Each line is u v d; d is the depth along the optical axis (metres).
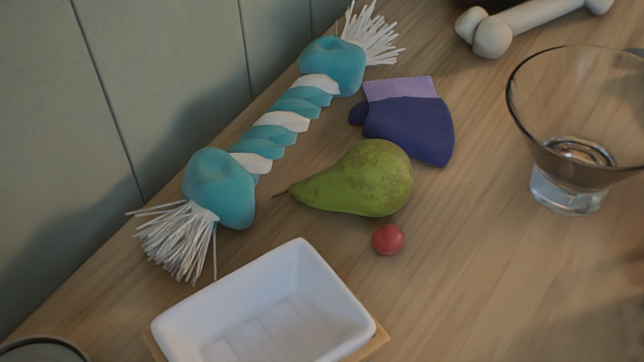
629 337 0.442
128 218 0.571
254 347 0.422
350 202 0.480
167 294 0.476
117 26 0.469
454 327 0.451
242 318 0.435
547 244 0.492
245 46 0.610
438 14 0.677
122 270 0.491
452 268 0.482
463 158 0.550
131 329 0.459
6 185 0.446
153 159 0.566
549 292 0.466
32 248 0.491
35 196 0.472
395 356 0.439
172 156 0.586
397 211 0.517
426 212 0.515
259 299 0.438
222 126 0.632
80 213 0.518
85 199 0.516
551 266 0.480
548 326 0.449
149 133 0.547
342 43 0.565
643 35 0.644
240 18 0.588
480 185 0.531
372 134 0.553
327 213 0.518
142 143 0.545
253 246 0.500
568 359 0.434
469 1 0.655
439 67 0.624
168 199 0.533
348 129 0.576
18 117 0.431
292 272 0.445
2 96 0.414
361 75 0.564
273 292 0.442
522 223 0.505
